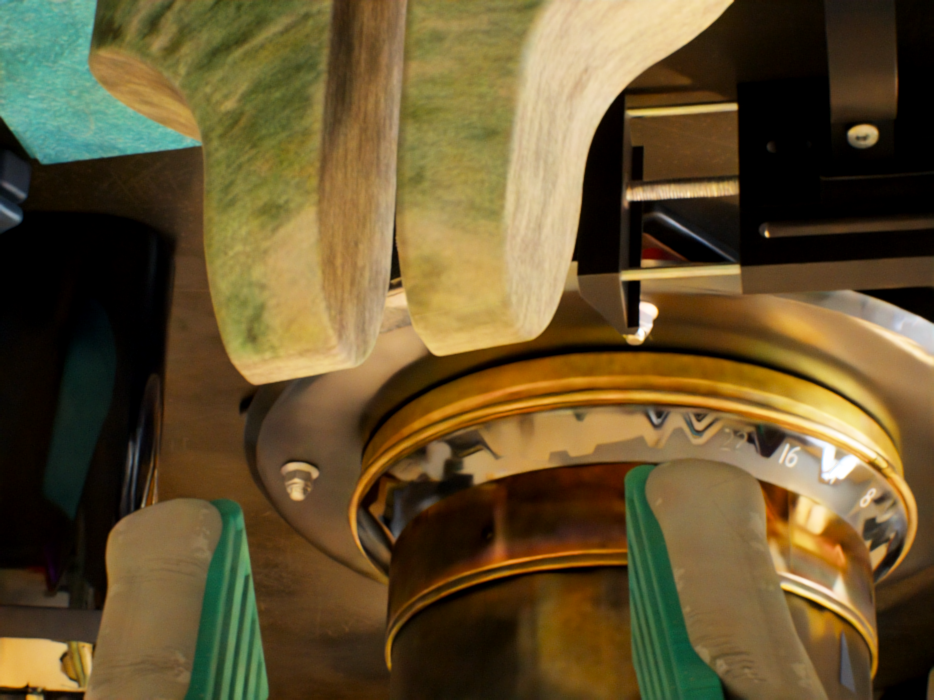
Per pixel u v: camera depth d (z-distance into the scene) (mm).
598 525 601
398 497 646
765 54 536
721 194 530
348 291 374
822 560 616
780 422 613
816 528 620
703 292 590
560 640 589
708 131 564
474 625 606
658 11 382
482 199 355
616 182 530
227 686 203
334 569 806
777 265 504
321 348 367
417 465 635
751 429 610
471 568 612
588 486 607
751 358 618
